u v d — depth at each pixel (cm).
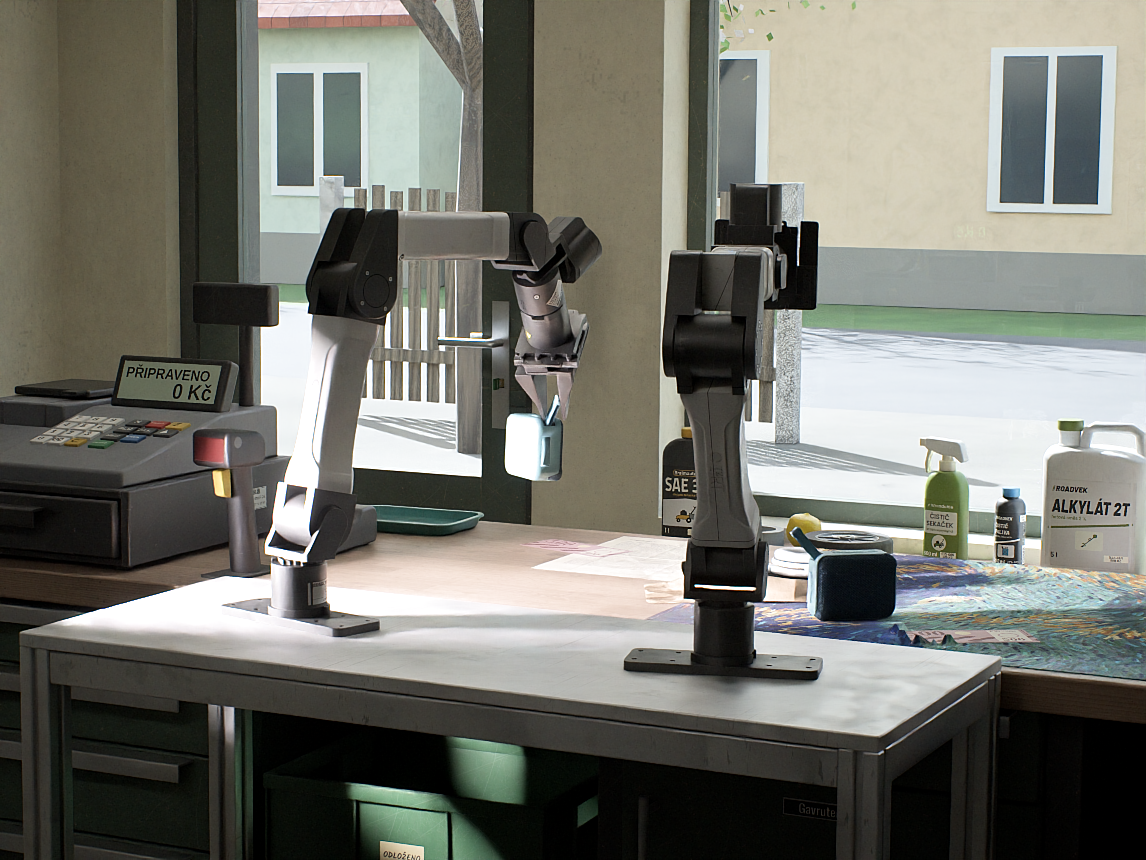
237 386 553.9
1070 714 253.0
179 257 556.2
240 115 547.4
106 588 307.0
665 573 312.7
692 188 506.3
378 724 242.5
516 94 514.5
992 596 297.7
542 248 284.1
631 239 499.4
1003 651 265.0
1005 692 255.9
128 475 311.6
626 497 506.2
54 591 310.8
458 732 238.3
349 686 243.4
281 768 310.4
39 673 261.2
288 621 265.0
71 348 566.0
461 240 277.3
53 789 262.7
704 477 237.7
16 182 548.2
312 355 269.0
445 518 353.9
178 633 261.8
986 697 249.6
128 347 558.7
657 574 311.9
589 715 231.3
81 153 558.8
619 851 284.6
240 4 544.7
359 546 332.2
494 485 526.9
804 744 222.2
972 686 244.0
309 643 257.0
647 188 496.6
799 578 309.2
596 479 508.8
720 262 233.3
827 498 502.2
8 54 543.0
